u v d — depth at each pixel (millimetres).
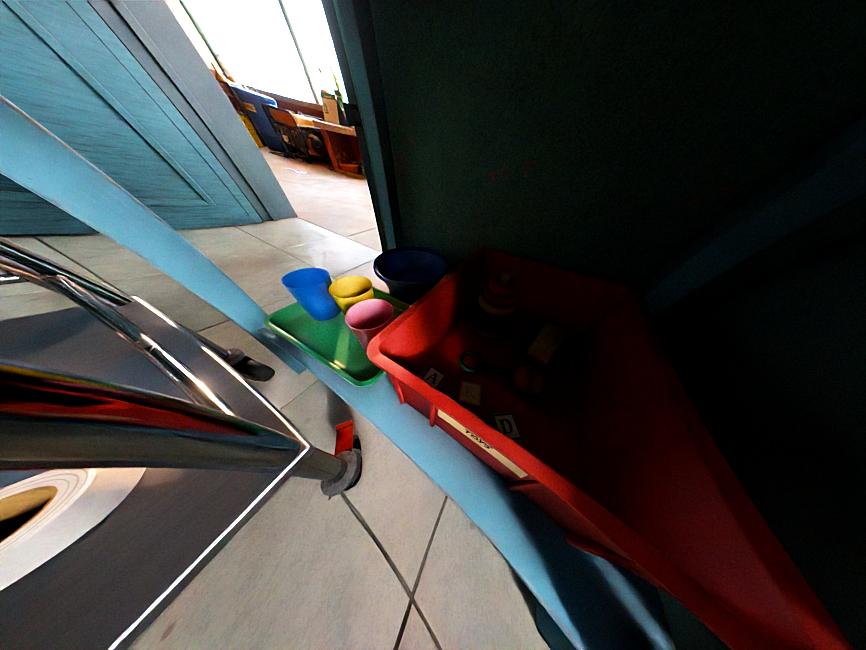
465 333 394
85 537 162
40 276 269
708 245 271
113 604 145
